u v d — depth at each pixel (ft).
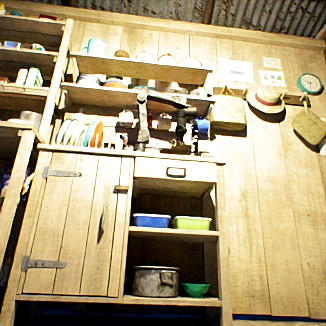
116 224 4.207
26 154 4.310
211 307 4.792
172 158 4.710
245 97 7.095
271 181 6.297
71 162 4.520
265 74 7.588
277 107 6.803
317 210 6.140
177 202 5.838
